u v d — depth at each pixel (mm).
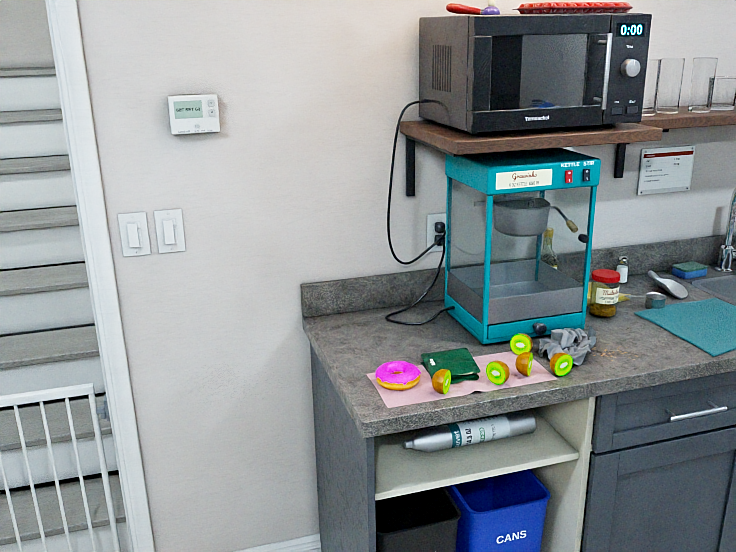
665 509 1905
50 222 2961
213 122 1797
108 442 2550
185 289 1943
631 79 1713
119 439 2012
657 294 2088
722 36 2182
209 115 1786
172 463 2095
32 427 2516
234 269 1965
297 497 2259
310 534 2319
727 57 2211
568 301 1882
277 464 2200
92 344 2714
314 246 2012
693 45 2163
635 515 1878
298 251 2003
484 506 2267
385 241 2070
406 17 1885
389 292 2108
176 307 1951
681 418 1742
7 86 3454
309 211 1976
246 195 1911
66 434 2472
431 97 1842
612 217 2273
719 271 2362
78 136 1732
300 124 1893
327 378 1911
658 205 2310
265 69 1823
